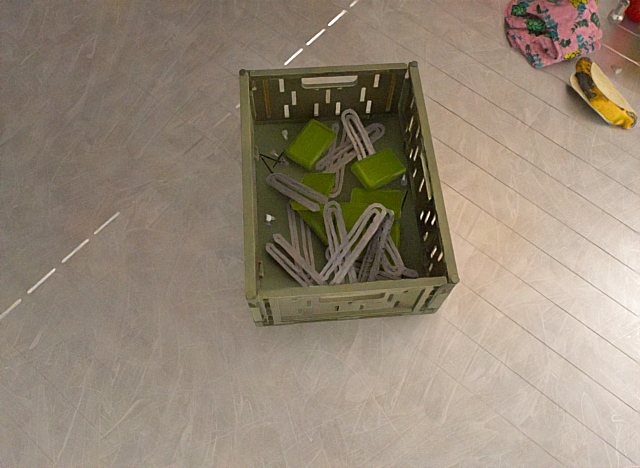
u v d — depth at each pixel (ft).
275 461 2.659
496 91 3.605
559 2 3.742
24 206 3.179
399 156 3.370
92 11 3.793
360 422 2.746
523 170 3.366
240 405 2.764
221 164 3.327
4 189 3.220
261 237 3.127
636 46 3.794
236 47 3.698
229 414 2.745
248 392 2.791
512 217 3.233
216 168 3.315
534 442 2.729
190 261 3.065
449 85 3.615
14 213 3.160
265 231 3.143
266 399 2.779
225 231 3.148
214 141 3.387
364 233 2.947
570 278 3.087
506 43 3.769
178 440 2.686
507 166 3.374
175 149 3.357
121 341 2.878
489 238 3.174
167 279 3.023
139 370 2.821
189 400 2.767
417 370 2.858
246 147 2.815
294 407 2.767
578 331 2.964
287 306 2.727
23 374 2.797
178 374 2.814
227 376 2.820
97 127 3.411
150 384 2.794
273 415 2.749
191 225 3.158
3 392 2.759
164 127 3.424
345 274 2.911
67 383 2.785
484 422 2.761
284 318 2.886
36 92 3.501
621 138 3.480
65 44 3.670
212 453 2.670
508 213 3.243
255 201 3.076
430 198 2.873
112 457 2.648
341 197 3.244
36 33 3.701
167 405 2.755
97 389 2.777
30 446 2.658
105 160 3.317
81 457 2.648
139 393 2.775
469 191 3.292
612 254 3.149
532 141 3.453
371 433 2.726
